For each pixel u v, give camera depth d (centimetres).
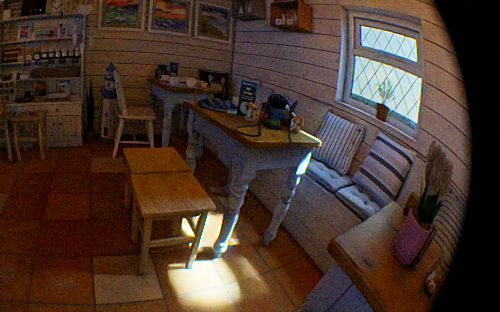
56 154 245.1
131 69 278.4
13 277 101.0
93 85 278.3
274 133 103.5
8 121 212.5
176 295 103.1
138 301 99.3
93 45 258.3
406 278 16.4
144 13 248.7
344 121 125.3
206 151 277.7
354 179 110.0
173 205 100.7
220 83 286.7
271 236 129.6
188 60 284.7
